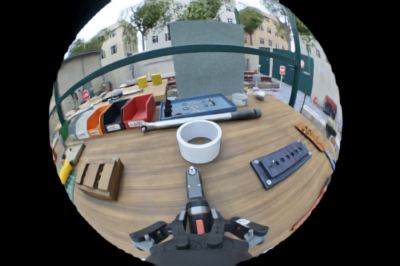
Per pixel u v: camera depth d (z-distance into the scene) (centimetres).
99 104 75.6
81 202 11.0
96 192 14.2
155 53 41.6
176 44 69.2
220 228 7.5
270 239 7.2
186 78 84.8
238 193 18.1
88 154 27.3
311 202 8.5
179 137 25.7
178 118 40.3
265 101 51.5
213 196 18.4
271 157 21.7
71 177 16.1
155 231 7.5
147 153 28.8
